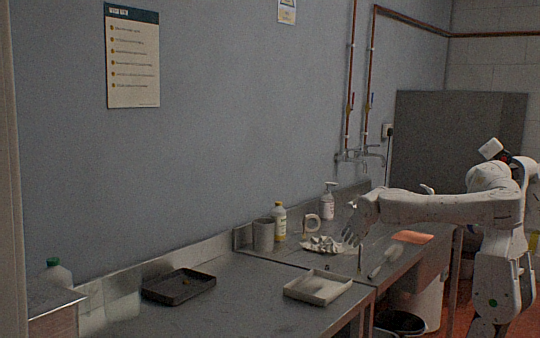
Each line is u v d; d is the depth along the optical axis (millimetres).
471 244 4530
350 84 2860
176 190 1825
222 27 1922
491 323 1883
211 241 2003
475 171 1653
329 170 2861
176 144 1794
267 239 2128
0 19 292
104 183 1553
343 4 2736
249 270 1919
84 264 1531
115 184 1589
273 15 2196
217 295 1686
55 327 950
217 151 1993
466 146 3405
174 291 1696
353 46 2819
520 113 4283
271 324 1498
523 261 1890
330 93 2747
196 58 1824
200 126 1889
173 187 1810
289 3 2284
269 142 2300
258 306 1614
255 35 2105
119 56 1534
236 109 2061
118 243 1631
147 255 1746
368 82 3093
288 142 2442
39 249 1399
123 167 1607
